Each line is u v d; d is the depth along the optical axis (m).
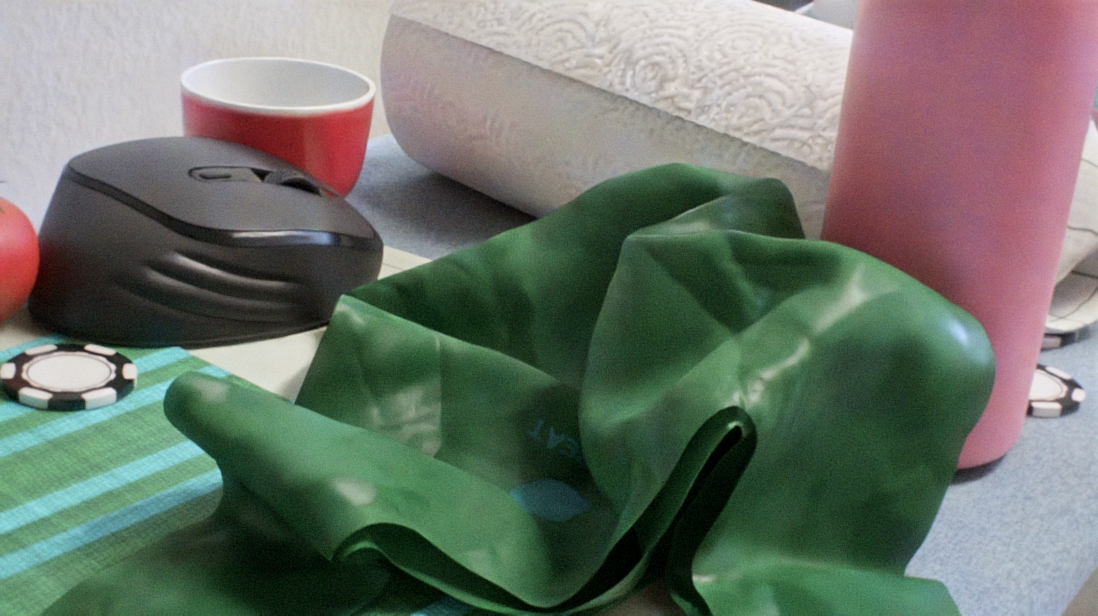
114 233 0.538
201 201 0.551
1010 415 0.511
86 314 0.534
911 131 0.476
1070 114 0.474
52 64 0.761
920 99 0.472
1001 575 0.462
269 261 0.550
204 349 0.546
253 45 0.873
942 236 0.481
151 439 0.482
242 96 0.677
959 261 0.483
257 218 0.554
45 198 0.781
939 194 0.478
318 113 0.619
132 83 0.808
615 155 0.610
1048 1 0.457
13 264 0.520
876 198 0.489
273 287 0.552
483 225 0.684
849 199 0.499
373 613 0.411
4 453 0.465
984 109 0.466
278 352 0.549
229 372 0.528
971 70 0.463
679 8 0.621
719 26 0.605
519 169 0.655
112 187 0.550
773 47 0.586
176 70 0.830
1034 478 0.520
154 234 0.539
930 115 0.472
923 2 0.465
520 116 0.643
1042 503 0.504
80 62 0.775
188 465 0.470
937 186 0.477
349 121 0.631
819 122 0.555
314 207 0.577
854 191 0.496
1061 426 0.557
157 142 0.582
